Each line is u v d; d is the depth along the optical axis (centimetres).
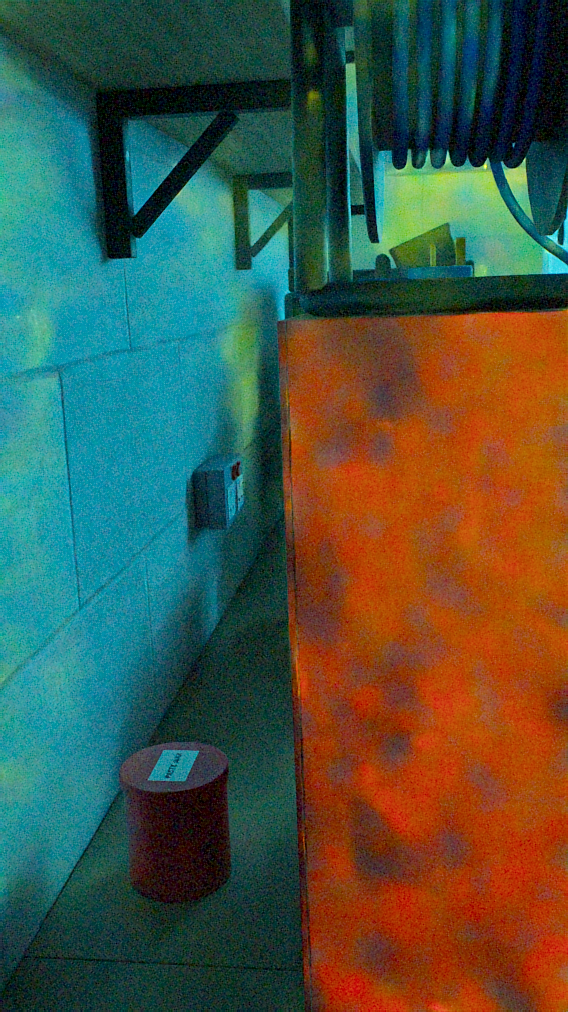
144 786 82.2
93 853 91.3
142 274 113.7
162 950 77.5
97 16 71.5
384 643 47.1
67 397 88.8
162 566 121.2
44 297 83.6
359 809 49.1
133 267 110.1
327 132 62.0
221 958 76.3
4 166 75.7
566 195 48.1
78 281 92.1
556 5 45.4
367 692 47.7
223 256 161.9
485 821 48.4
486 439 44.4
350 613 47.0
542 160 54.7
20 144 78.9
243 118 115.5
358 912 50.4
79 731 91.1
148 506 115.2
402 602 46.5
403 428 44.7
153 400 117.8
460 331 43.5
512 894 49.1
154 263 119.0
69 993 73.1
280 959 75.9
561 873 48.5
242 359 178.6
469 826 48.6
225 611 159.2
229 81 95.1
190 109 96.7
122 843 92.8
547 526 44.9
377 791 48.8
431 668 47.1
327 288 45.9
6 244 75.9
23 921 77.9
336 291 45.6
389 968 50.9
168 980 74.1
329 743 48.6
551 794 47.7
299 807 49.5
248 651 141.0
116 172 98.9
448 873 49.3
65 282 88.6
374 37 47.0
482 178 351.8
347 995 51.5
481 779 48.0
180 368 131.5
